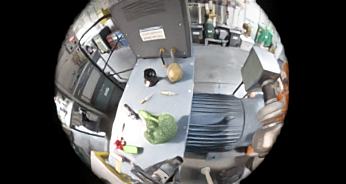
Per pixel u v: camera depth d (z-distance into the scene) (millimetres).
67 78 715
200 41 1879
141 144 335
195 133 508
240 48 1578
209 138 481
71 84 802
